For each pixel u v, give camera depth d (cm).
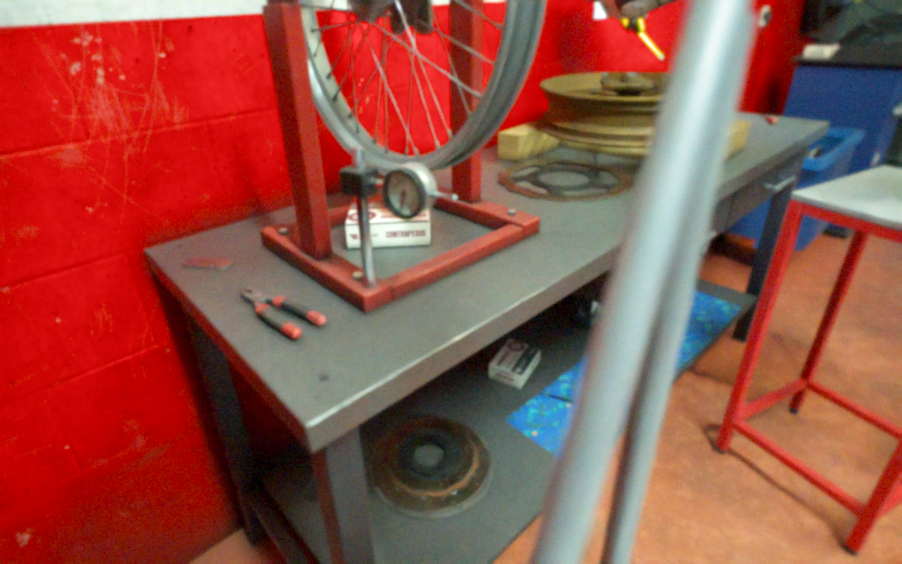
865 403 164.6
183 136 94.0
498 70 60.5
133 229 93.4
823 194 112.1
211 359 104.7
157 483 113.4
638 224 25.8
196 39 90.3
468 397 145.2
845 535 125.5
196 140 95.7
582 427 27.4
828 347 190.8
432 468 121.3
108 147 86.6
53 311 89.0
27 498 96.1
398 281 74.2
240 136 100.9
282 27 64.9
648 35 189.5
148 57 86.3
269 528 113.4
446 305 72.7
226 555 127.8
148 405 106.2
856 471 141.8
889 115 246.8
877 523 127.9
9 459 91.9
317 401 56.0
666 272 26.0
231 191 103.3
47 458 96.2
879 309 211.5
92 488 103.9
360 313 71.7
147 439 108.5
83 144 84.2
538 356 155.8
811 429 155.9
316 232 77.7
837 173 215.6
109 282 93.6
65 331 91.3
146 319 100.2
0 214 79.9
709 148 28.8
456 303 73.0
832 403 165.2
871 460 144.9
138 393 103.9
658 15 189.7
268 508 118.0
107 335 96.3
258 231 100.2
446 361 65.4
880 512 113.6
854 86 249.7
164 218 96.4
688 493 137.9
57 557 103.7
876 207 104.3
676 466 145.9
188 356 108.6
